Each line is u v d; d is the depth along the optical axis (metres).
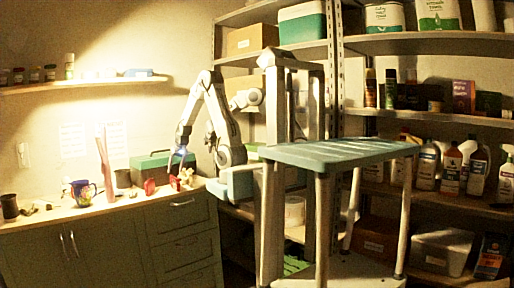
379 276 0.974
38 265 0.869
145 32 1.571
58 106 1.241
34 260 0.855
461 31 0.820
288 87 1.067
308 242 1.190
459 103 0.980
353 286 0.931
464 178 1.093
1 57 0.906
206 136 1.523
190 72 1.863
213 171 2.092
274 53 1.015
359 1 1.385
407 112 1.059
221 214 2.203
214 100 1.109
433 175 1.113
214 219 1.606
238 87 1.860
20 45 0.986
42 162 1.198
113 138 1.523
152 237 1.322
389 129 1.512
